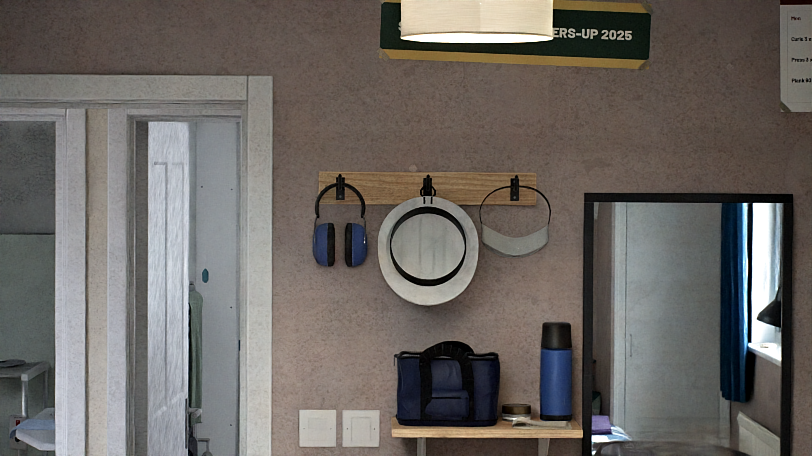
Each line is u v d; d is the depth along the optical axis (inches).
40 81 187.54
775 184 189.19
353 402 189.32
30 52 188.04
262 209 188.11
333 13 188.26
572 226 189.08
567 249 189.14
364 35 188.35
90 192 243.49
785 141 189.08
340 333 189.12
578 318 189.33
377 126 188.60
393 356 189.24
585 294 188.49
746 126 189.00
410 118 188.62
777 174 189.16
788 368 188.90
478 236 189.01
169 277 266.67
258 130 187.90
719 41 188.74
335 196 188.10
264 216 188.13
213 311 347.67
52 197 352.18
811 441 189.92
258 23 188.20
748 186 189.16
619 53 188.59
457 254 187.35
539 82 188.66
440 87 188.57
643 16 188.52
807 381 189.75
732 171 189.11
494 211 188.96
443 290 181.15
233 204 347.19
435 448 189.53
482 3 130.46
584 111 188.79
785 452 189.13
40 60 188.07
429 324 189.19
